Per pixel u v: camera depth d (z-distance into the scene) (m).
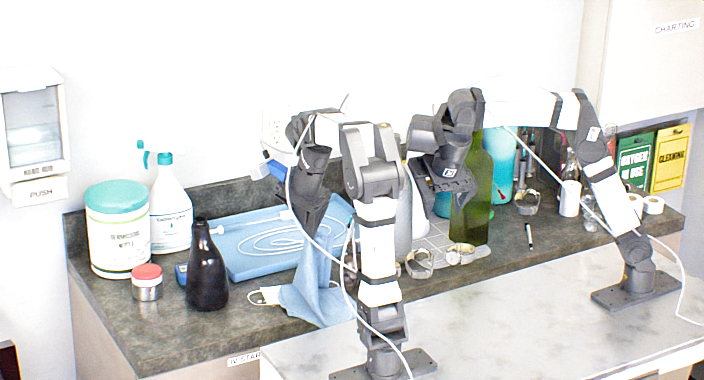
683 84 3.271
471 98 2.344
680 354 2.424
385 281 2.207
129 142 2.666
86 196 2.564
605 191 2.444
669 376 3.512
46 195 2.500
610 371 2.329
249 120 2.791
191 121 2.719
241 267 2.664
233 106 2.756
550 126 2.369
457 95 2.363
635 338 2.426
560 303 2.533
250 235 2.792
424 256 2.692
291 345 2.367
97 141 2.629
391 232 2.193
